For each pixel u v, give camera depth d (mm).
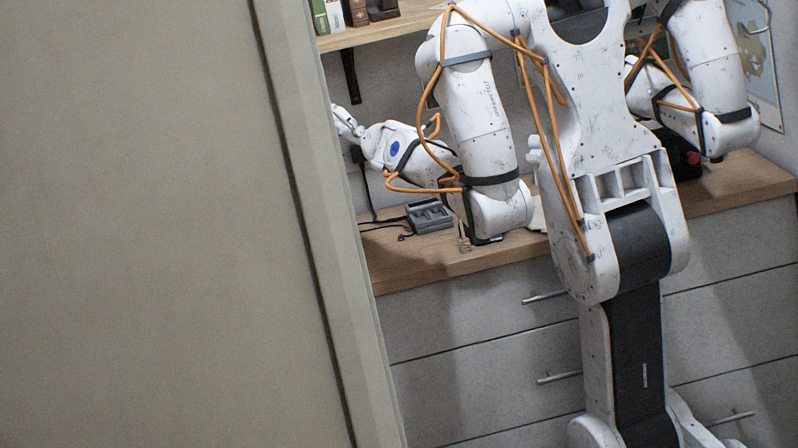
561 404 3194
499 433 3189
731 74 2725
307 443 1534
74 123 1411
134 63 1405
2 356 1459
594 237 2687
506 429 3196
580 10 2699
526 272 3102
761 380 3254
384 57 3387
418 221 3291
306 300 1493
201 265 1467
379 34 3107
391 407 1528
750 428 3281
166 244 1456
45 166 1417
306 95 1424
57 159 1417
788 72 3042
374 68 3390
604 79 2695
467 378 3144
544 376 3170
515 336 3136
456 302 3095
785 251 3182
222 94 1426
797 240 3180
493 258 3066
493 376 3152
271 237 1470
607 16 2696
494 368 3148
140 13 1394
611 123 2708
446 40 2568
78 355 1471
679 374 3219
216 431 1515
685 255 2767
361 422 1521
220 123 1433
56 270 1445
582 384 3189
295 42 1410
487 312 3112
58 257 1442
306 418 1526
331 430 1534
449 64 2550
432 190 2614
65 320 1460
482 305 3106
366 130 3022
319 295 1494
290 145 1435
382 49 3382
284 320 1495
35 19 1380
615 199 2732
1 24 1377
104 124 1416
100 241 1445
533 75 2734
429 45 2597
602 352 2837
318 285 1491
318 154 1441
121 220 1442
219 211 1455
